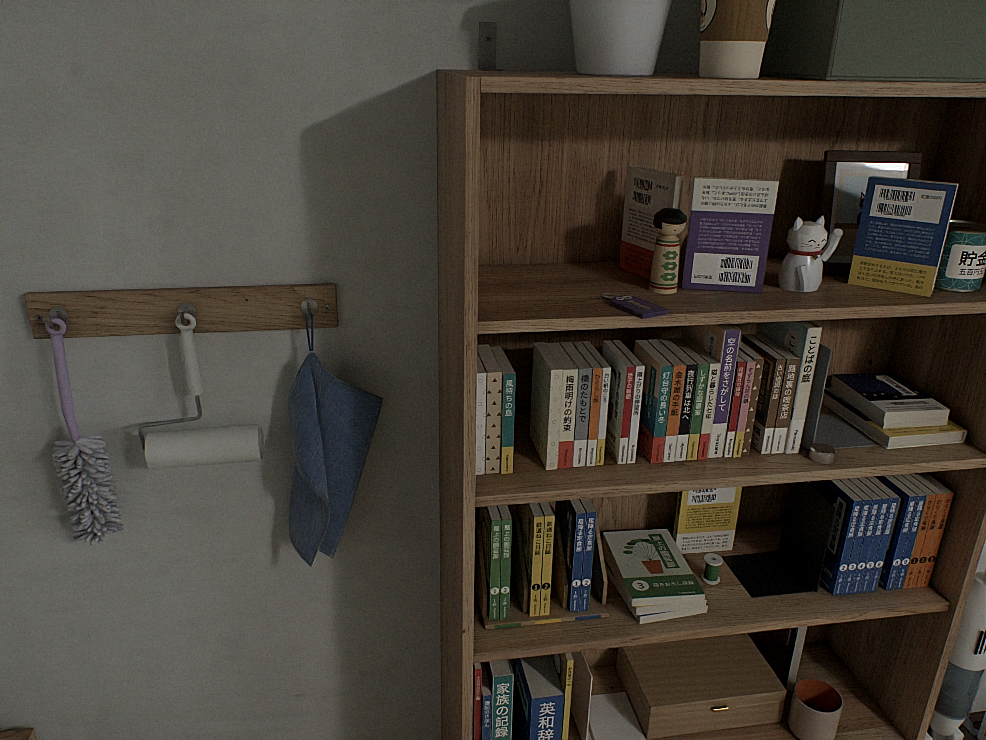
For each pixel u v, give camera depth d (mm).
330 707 1455
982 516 1172
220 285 1128
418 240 1152
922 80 902
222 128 1049
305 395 1146
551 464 1087
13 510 1203
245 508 1269
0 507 1198
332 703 1452
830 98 1166
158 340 1142
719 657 1442
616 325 961
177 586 1303
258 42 1018
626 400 1070
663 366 1056
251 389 1195
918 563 1259
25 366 1124
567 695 1198
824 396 1309
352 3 1019
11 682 1318
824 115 1174
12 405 1142
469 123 830
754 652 1455
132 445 1196
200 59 1014
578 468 1094
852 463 1121
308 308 1105
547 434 1070
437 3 1036
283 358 1185
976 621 1378
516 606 1205
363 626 1398
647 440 1120
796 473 1094
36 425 1159
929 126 1210
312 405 1146
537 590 1167
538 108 1100
